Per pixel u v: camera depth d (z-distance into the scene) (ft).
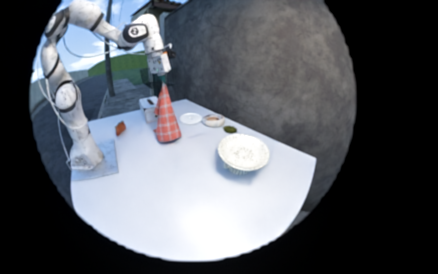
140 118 2.924
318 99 1.514
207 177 1.320
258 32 2.362
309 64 1.568
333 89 1.146
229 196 1.015
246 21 2.517
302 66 1.720
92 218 0.384
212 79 4.094
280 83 2.249
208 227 0.662
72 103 0.857
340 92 0.970
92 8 0.744
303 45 1.564
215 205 0.922
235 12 2.673
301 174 0.981
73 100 0.870
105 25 1.175
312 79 1.579
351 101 0.610
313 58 1.450
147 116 2.670
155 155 1.705
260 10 2.088
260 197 0.906
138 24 1.220
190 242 0.483
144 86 20.386
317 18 0.978
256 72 2.716
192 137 2.194
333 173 0.732
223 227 0.641
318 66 1.392
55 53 0.652
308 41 1.430
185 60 5.226
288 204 0.644
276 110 2.440
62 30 0.637
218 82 3.892
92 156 1.210
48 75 0.594
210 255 0.270
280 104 2.332
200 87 4.738
